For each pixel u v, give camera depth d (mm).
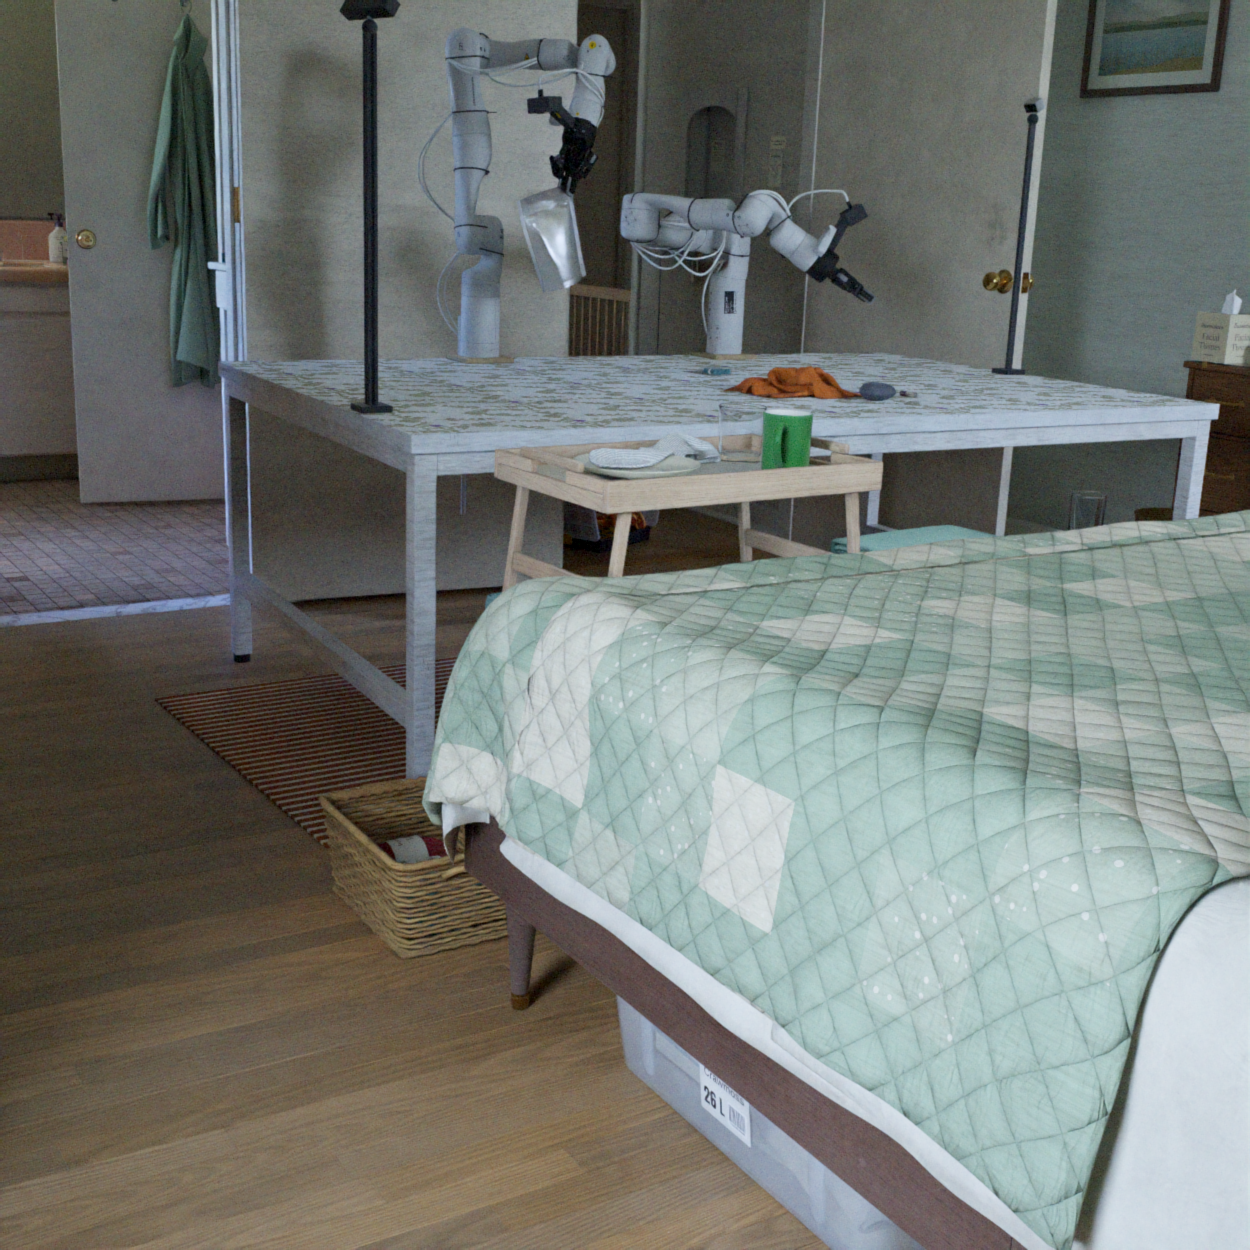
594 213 7994
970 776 1366
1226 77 4581
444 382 3367
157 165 5220
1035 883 1257
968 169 4409
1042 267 5252
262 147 3994
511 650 1966
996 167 4323
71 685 3553
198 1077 2001
